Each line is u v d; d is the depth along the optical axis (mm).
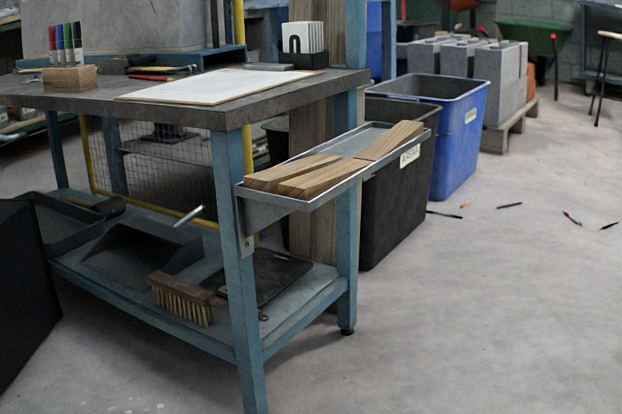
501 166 2363
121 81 1053
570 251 1588
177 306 1056
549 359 1118
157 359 1186
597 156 2492
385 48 2352
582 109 3512
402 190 1591
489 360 1140
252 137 2034
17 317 1118
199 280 1190
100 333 1277
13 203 1180
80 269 1241
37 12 1397
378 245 1538
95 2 1224
